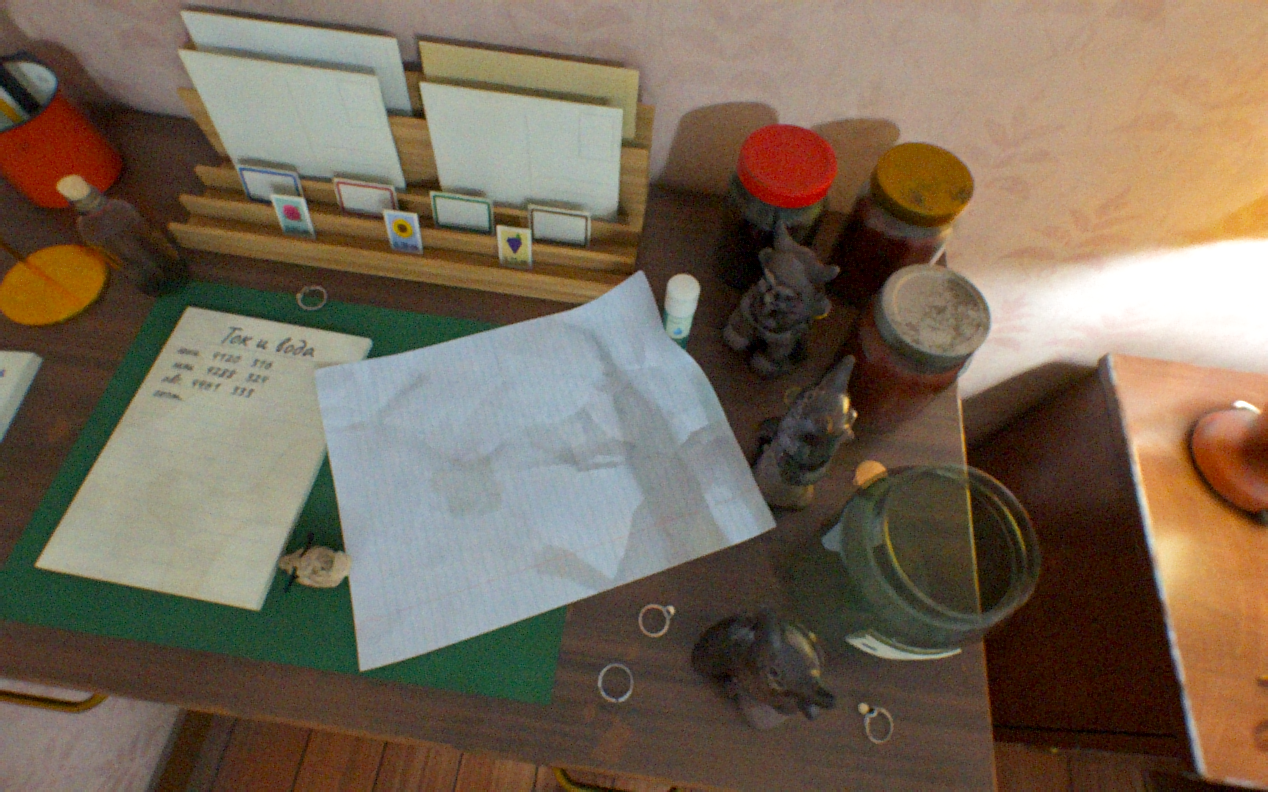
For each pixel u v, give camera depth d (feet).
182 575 1.315
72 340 1.568
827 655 1.321
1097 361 2.285
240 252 1.685
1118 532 2.126
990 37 1.402
